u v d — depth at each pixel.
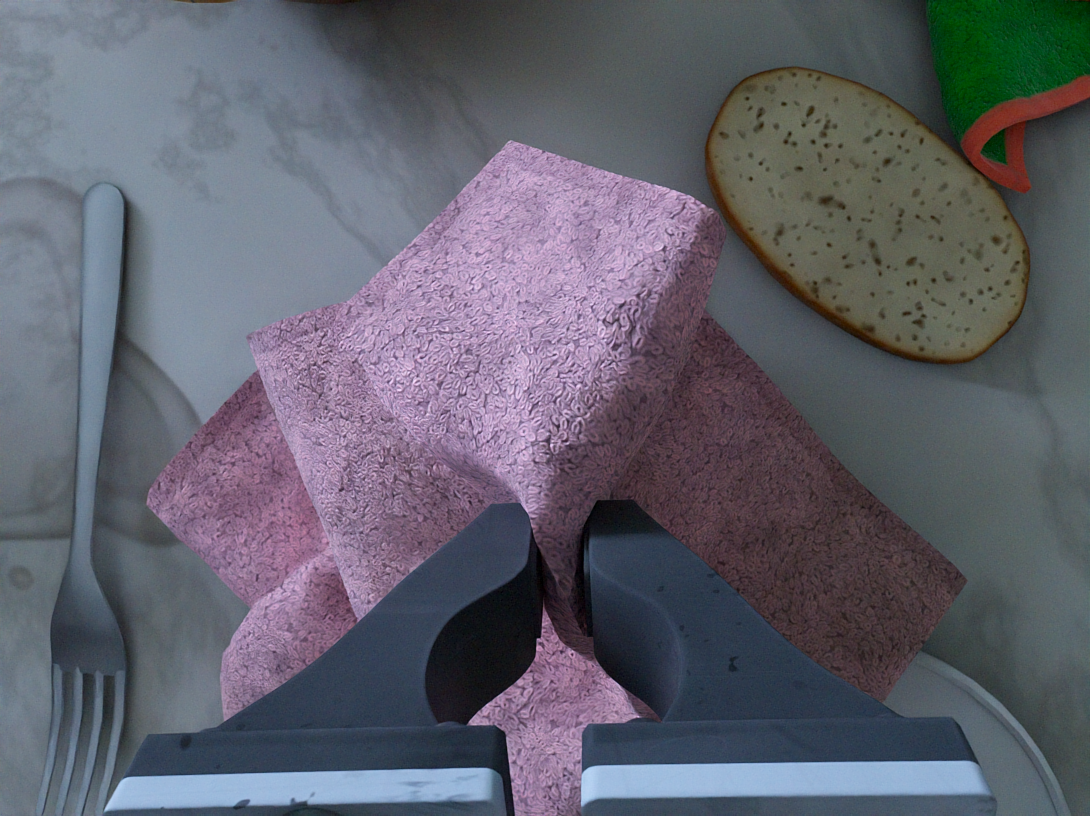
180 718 0.274
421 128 0.257
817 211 0.227
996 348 0.235
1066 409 0.233
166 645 0.274
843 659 0.209
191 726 0.274
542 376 0.156
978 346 0.223
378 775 0.096
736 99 0.229
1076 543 0.234
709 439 0.197
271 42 0.263
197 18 0.266
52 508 0.279
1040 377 0.234
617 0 0.247
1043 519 0.235
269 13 0.263
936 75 0.236
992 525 0.237
